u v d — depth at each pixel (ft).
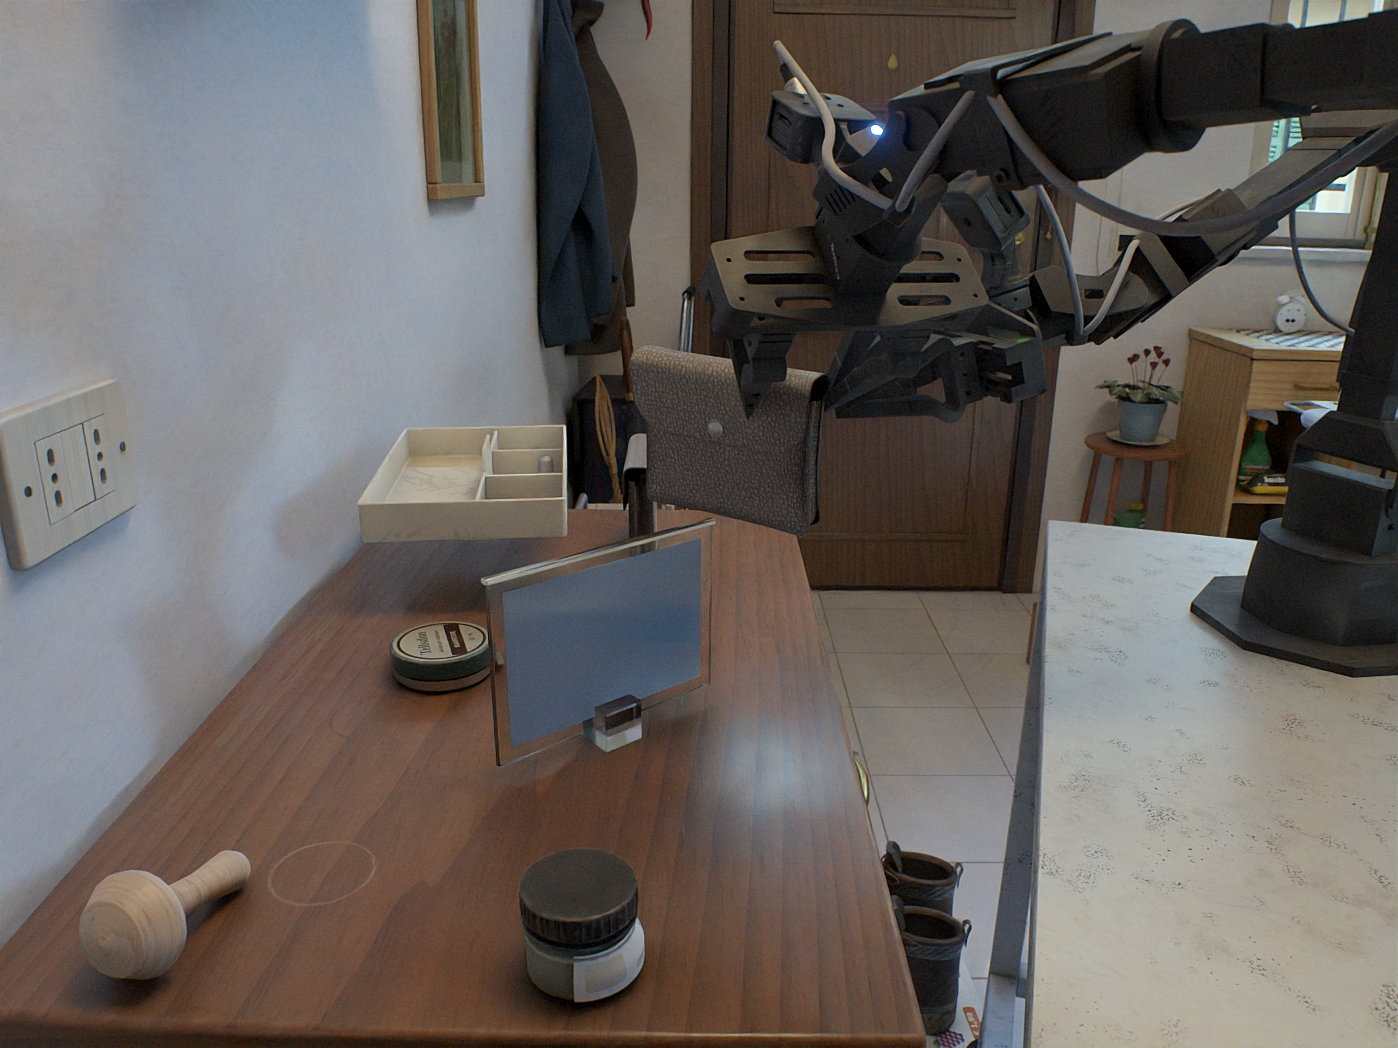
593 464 8.948
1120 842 2.004
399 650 2.457
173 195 2.213
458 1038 1.457
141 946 1.464
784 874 1.808
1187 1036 1.533
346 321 3.352
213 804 1.985
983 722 7.995
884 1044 1.455
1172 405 9.912
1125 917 1.794
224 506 2.492
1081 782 2.208
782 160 9.192
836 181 1.525
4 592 1.674
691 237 9.406
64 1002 1.486
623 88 9.044
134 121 2.044
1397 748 2.333
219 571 2.469
